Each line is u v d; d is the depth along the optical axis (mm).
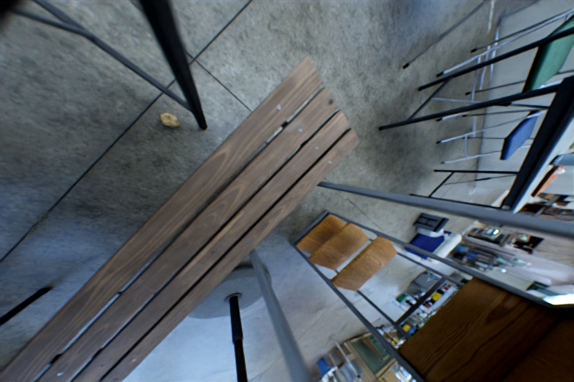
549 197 3923
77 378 421
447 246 2068
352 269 787
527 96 532
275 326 288
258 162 371
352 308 615
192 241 388
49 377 384
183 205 340
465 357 403
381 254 875
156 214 324
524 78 1241
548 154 635
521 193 877
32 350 338
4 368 330
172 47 184
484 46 1015
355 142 479
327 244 951
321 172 473
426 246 2234
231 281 950
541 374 280
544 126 571
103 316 374
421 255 2224
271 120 341
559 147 653
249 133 333
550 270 3338
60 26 270
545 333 365
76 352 385
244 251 480
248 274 1005
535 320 382
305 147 409
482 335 411
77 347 380
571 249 4316
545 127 572
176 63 212
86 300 340
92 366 425
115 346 428
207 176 335
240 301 1080
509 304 420
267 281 396
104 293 350
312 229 1125
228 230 420
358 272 843
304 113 366
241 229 437
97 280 332
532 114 1069
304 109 362
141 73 368
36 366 357
